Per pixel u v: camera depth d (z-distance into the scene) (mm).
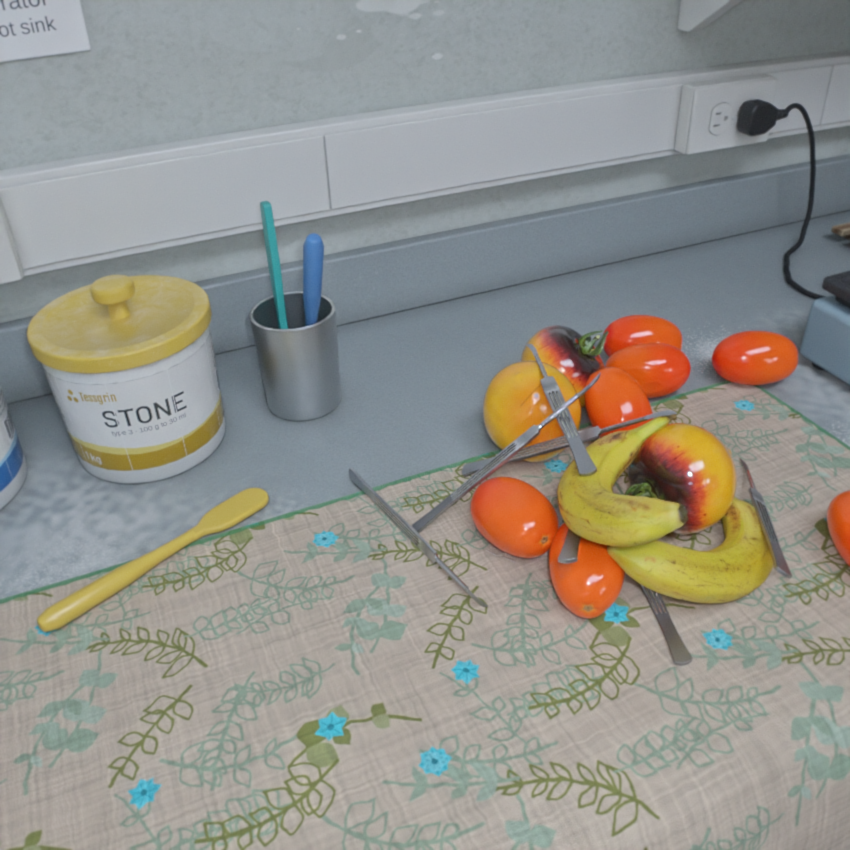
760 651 485
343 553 568
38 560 573
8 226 640
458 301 883
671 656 485
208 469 654
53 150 665
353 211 776
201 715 462
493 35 768
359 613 523
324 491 627
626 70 847
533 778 421
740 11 865
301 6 685
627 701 460
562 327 684
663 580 477
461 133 776
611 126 840
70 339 591
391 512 587
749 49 896
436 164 782
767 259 952
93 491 635
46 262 681
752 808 418
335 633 510
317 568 557
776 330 811
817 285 892
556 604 523
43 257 678
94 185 665
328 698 470
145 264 747
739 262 946
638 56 844
